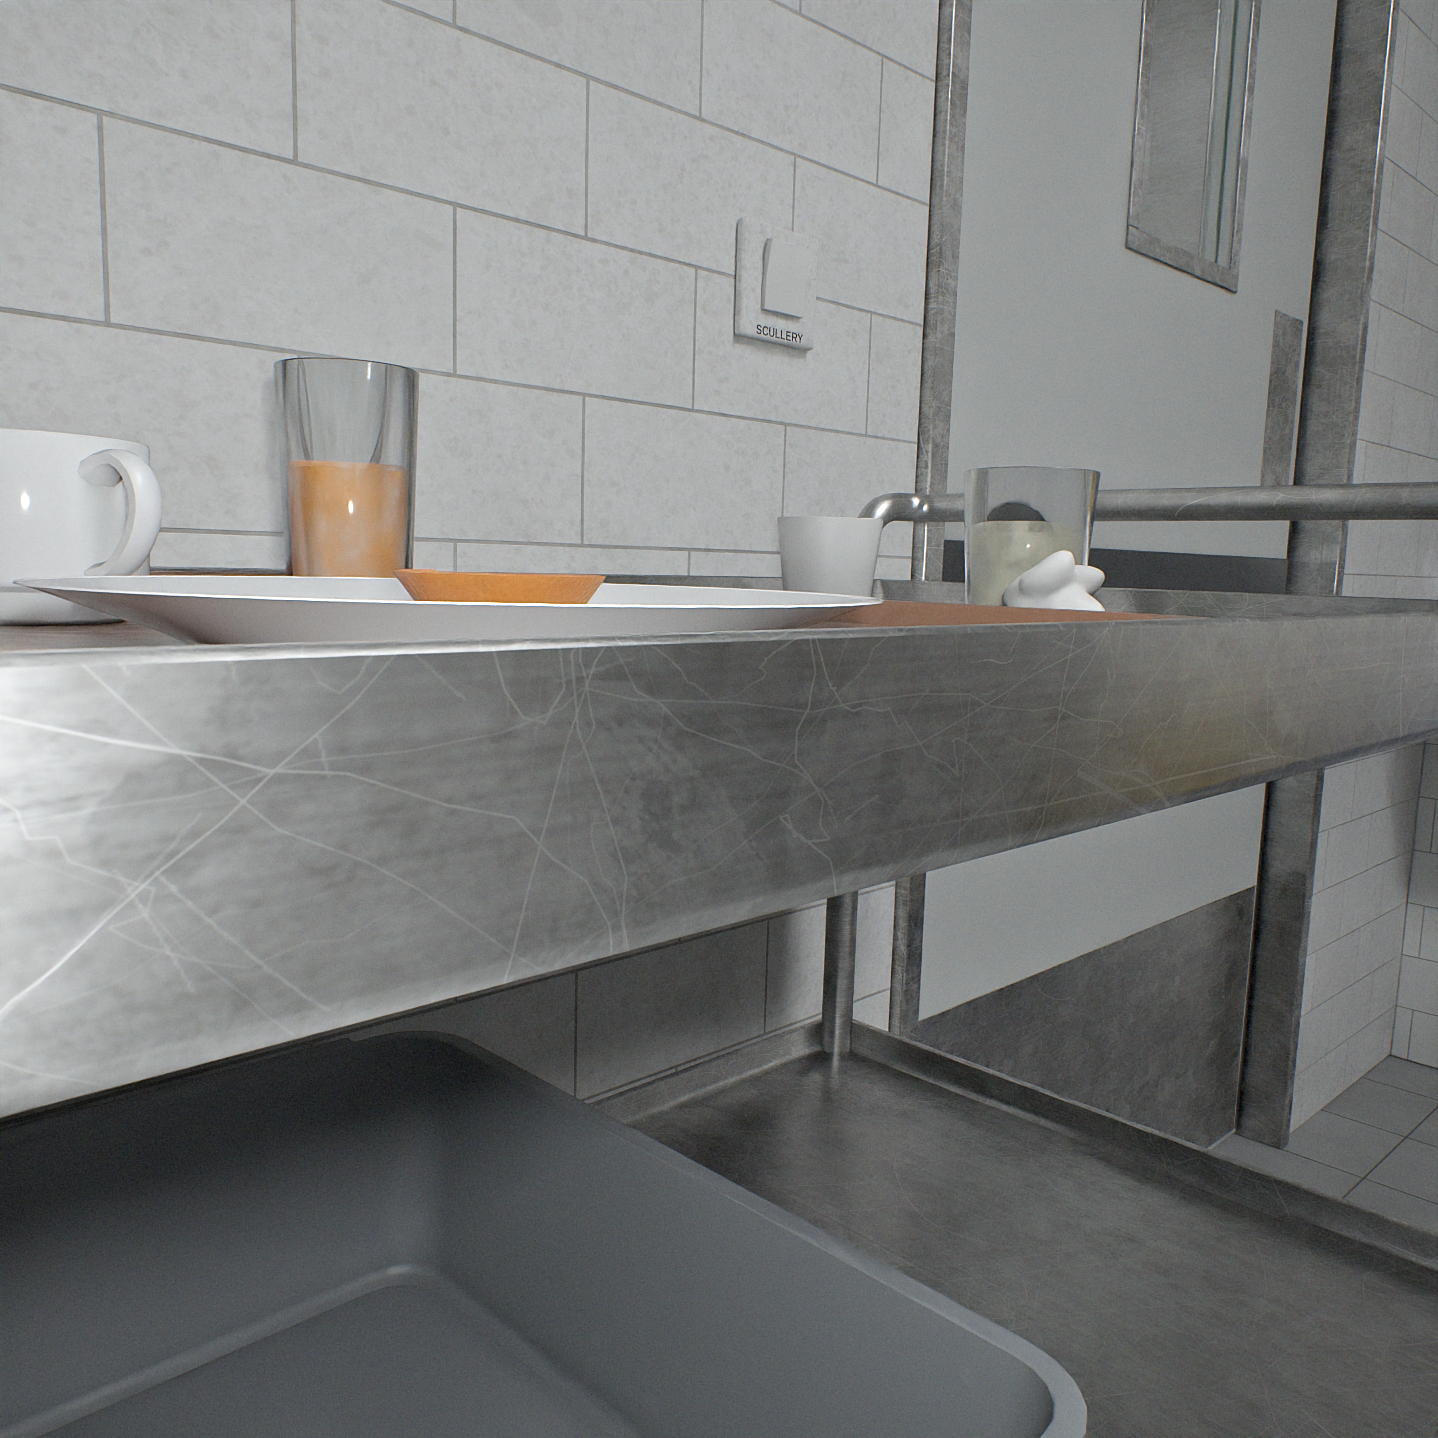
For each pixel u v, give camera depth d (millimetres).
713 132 863
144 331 615
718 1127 835
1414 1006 2260
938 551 1089
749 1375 483
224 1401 546
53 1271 531
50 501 396
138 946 110
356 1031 747
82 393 599
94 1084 110
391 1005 131
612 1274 544
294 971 121
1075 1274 672
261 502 667
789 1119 850
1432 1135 1971
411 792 128
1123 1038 1615
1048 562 512
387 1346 587
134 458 399
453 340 738
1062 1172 786
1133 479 1459
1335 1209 718
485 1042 817
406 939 130
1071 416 1345
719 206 875
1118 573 1448
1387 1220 698
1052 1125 849
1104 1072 1587
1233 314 1595
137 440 619
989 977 1362
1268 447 1717
